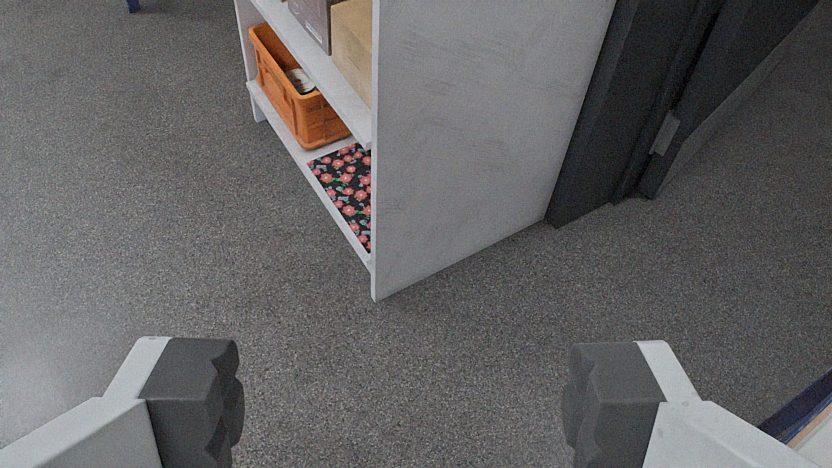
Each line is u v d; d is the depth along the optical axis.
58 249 1.498
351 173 1.499
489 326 1.466
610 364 0.094
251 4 1.492
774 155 1.867
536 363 1.421
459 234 1.463
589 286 1.547
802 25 2.015
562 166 1.500
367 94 1.106
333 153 1.531
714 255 1.629
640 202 1.714
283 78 1.424
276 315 1.443
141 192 1.615
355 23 1.067
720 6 2.270
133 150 1.696
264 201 1.625
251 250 1.538
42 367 1.323
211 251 1.528
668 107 1.477
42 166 1.644
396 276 1.444
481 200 1.403
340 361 1.391
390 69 0.953
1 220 1.534
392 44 0.917
